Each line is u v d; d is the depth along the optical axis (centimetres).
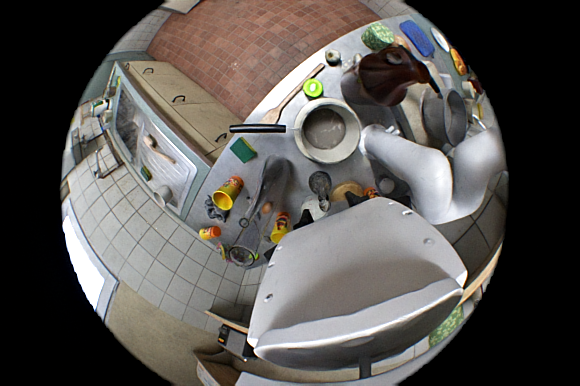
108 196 34.6
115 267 22.7
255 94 102.8
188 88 72.2
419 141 27.0
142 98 30.9
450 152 25.5
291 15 48.6
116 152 45.7
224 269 81.4
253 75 91.9
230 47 72.8
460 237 13.2
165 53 59.4
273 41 70.1
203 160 49.4
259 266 84.6
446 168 10.1
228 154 46.4
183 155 48.0
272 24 57.1
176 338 24.7
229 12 40.7
